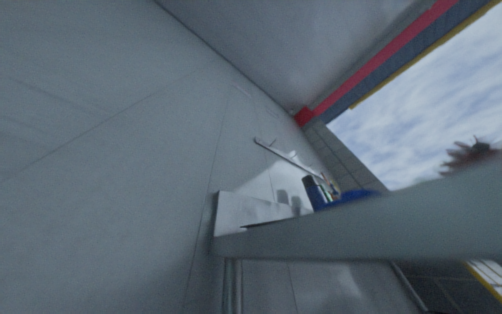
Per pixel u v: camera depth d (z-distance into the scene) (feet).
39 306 0.351
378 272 2.174
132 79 1.236
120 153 0.770
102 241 0.514
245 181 1.404
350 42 6.073
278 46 6.131
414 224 0.169
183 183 0.931
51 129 0.619
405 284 2.327
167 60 2.017
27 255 0.386
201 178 1.063
